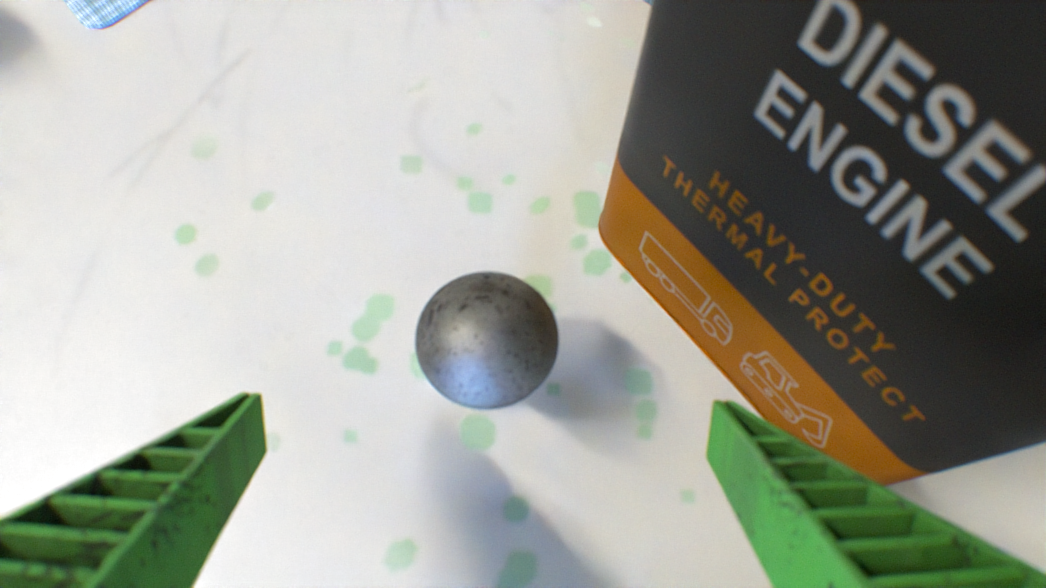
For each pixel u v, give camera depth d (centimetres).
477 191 20.7
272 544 16.6
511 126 21.6
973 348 10.1
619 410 18.1
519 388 14.1
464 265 19.7
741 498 11.4
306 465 17.4
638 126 14.5
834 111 9.7
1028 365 9.3
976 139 8.0
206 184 20.7
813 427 15.9
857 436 14.4
